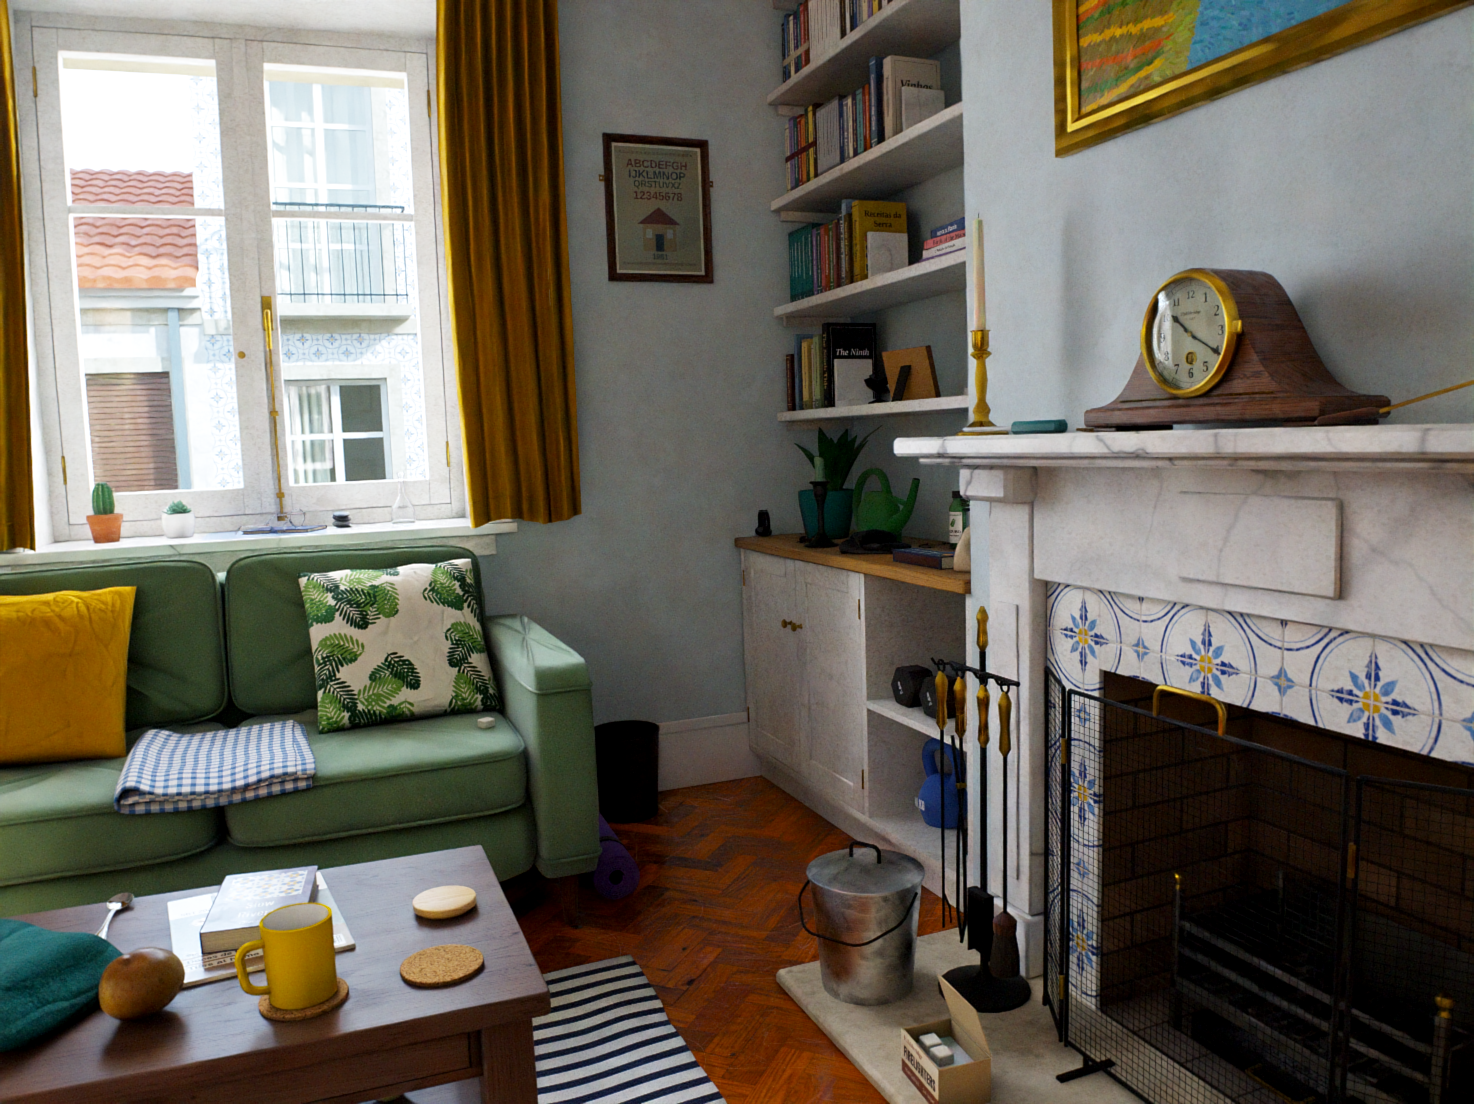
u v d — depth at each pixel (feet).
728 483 10.922
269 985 3.952
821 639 9.468
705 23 10.414
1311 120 4.517
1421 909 5.518
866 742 8.772
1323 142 4.473
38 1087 3.468
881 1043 5.982
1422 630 4.108
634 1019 6.441
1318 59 4.423
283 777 6.765
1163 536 5.375
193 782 6.627
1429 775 5.437
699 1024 6.437
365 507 10.844
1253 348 4.304
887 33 8.875
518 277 9.639
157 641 8.139
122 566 8.144
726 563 10.989
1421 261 4.114
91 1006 3.956
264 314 10.131
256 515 10.314
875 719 8.770
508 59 9.390
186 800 6.579
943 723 6.590
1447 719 4.114
